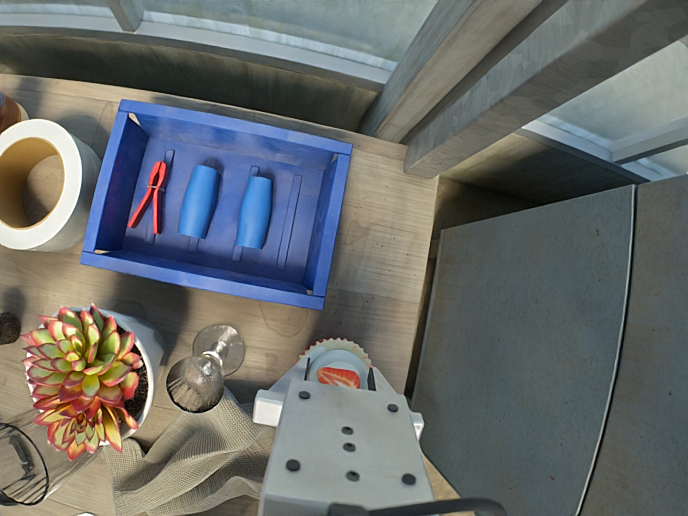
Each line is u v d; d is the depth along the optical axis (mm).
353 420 177
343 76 750
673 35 106
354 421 176
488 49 491
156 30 672
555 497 466
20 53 737
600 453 417
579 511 417
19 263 292
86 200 277
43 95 303
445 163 314
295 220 340
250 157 336
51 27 632
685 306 350
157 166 307
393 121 803
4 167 261
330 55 733
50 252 299
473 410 754
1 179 262
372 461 149
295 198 339
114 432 218
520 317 674
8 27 616
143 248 314
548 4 358
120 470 292
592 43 130
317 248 312
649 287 409
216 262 325
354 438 163
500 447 633
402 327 354
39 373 206
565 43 143
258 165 337
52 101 305
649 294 407
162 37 675
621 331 442
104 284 307
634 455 363
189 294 321
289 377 252
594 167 908
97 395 206
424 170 343
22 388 284
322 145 305
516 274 714
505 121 218
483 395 733
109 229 286
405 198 362
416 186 365
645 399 375
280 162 341
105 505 290
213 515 310
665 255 392
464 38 480
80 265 304
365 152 358
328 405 186
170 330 316
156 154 321
